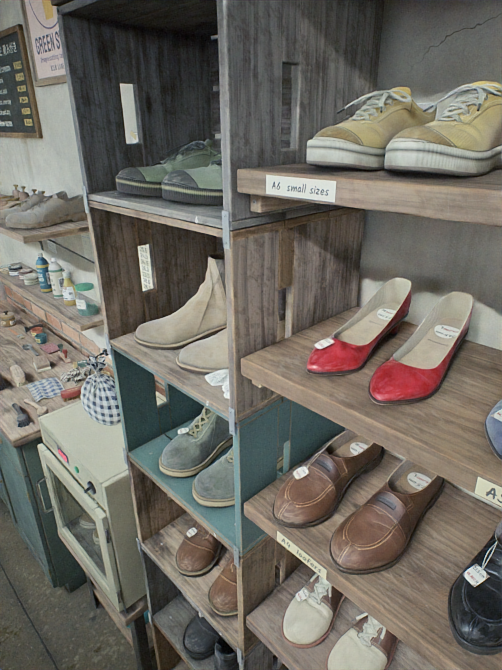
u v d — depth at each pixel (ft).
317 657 2.944
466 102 1.678
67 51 2.636
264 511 2.696
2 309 8.790
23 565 6.889
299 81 2.095
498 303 2.479
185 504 3.333
